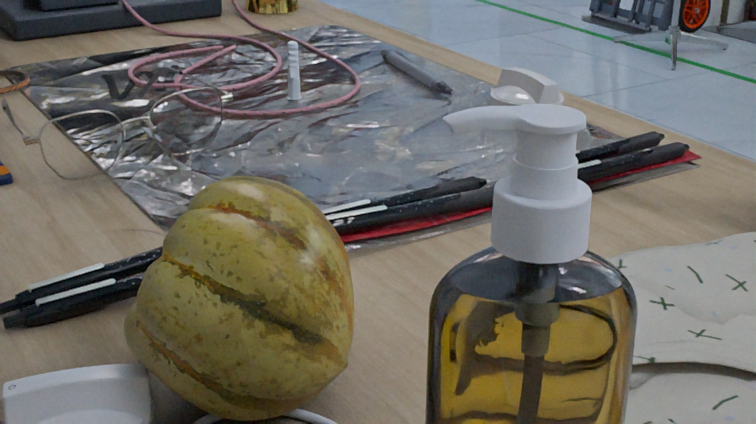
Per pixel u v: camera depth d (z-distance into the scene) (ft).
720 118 10.468
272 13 3.609
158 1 3.436
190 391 1.239
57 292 1.624
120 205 2.013
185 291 1.196
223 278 1.199
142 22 3.336
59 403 1.251
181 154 2.227
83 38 3.273
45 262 1.778
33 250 1.822
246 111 2.523
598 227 1.930
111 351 1.506
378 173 2.177
